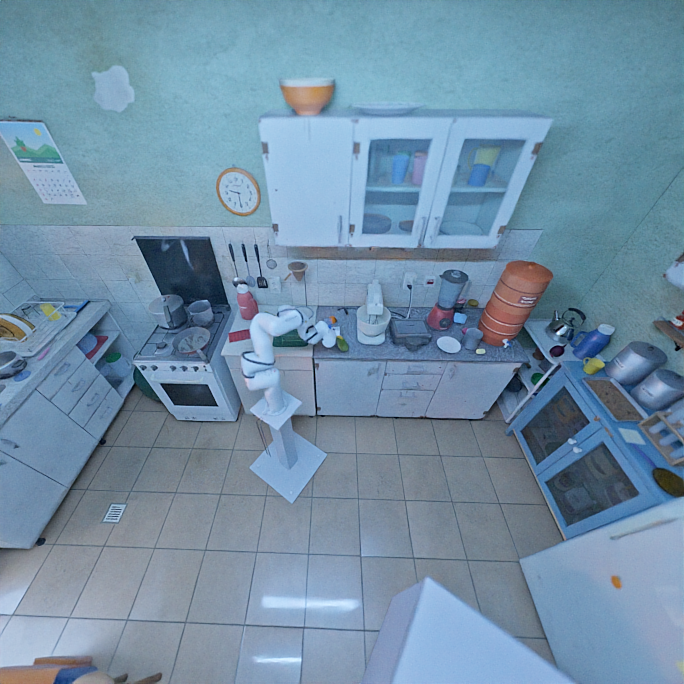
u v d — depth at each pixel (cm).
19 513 164.5
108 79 132.5
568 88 129.9
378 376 192.5
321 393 215.8
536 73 126.8
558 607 138.4
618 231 174.1
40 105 140.2
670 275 128.2
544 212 167.8
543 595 148.3
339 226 142.1
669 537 93.7
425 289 206.6
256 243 185.9
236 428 240.8
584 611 124.3
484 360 179.3
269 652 149.4
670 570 93.2
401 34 119.8
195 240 185.8
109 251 193.3
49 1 116.5
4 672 122.5
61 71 131.2
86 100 138.2
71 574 172.5
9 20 120.6
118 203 171.7
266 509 197.1
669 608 93.3
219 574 172.2
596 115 136.3
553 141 143.8
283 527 189.4
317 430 239.2
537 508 196.8
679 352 149.7
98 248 192.0
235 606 162.0
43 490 178.0
